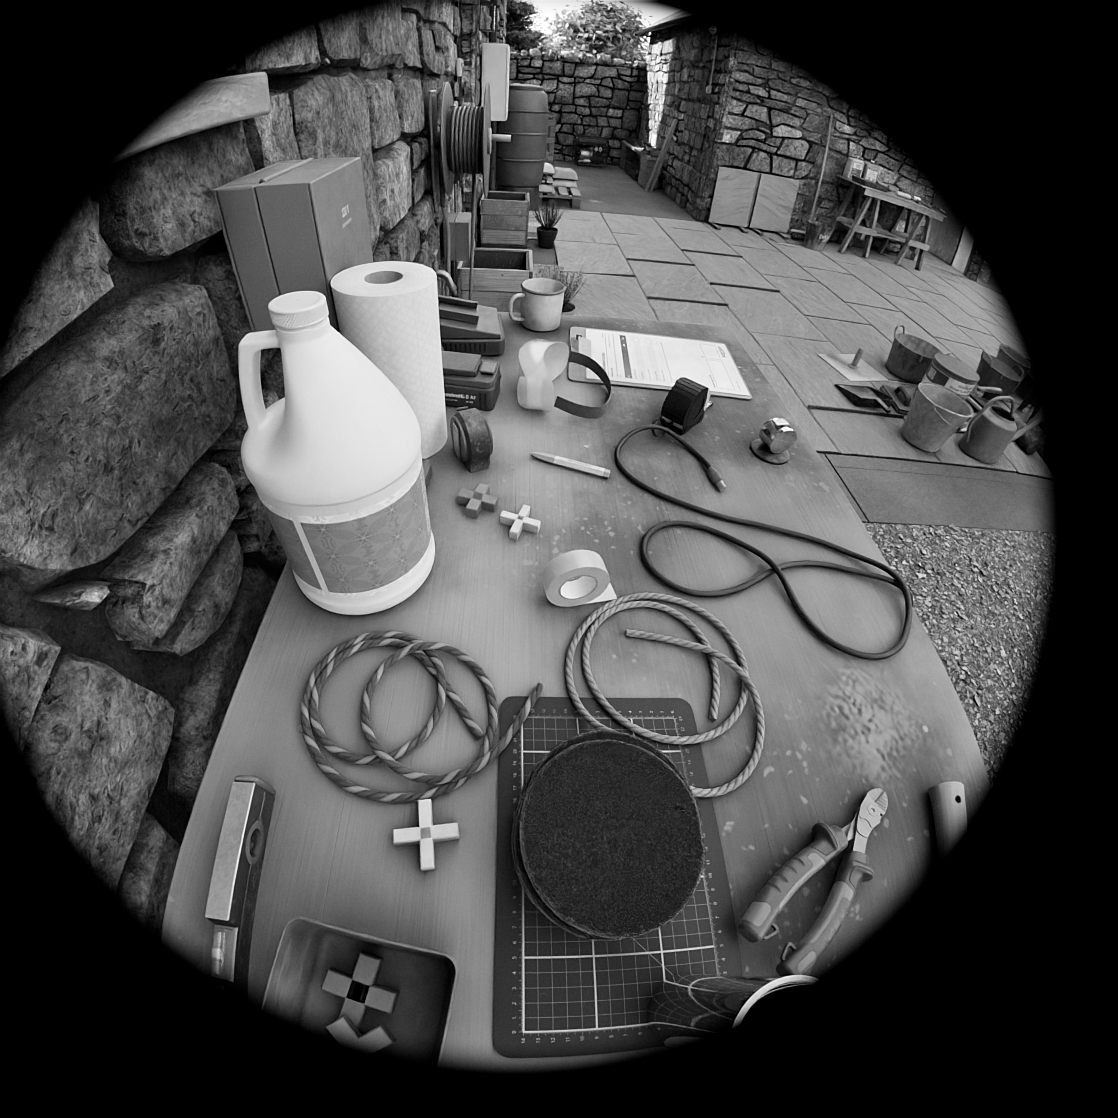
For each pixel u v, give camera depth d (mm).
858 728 418
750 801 375
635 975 289
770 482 666
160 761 433
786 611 512
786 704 436
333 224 520
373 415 360
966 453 2187
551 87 7331
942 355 2400
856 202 4780
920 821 354
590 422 749
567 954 298
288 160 623
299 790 369
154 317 404
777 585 537
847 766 393
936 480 2002
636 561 554
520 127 4096
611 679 451
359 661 453
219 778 369
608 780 322
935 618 1467
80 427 341
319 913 309
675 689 445
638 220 5011
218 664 552
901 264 4970
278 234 484
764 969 287
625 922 262
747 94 4225
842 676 457
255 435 381
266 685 430
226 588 556
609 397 765
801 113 4255
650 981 285
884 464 2059
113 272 385
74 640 374
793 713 430
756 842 352
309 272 516
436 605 501
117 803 364
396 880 329
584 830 299
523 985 284
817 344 2955
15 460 278
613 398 802
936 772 384
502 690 439
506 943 302
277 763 382
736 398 820
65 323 305
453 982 238
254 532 630
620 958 297
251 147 545
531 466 667
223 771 373
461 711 416
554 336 959
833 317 3345
